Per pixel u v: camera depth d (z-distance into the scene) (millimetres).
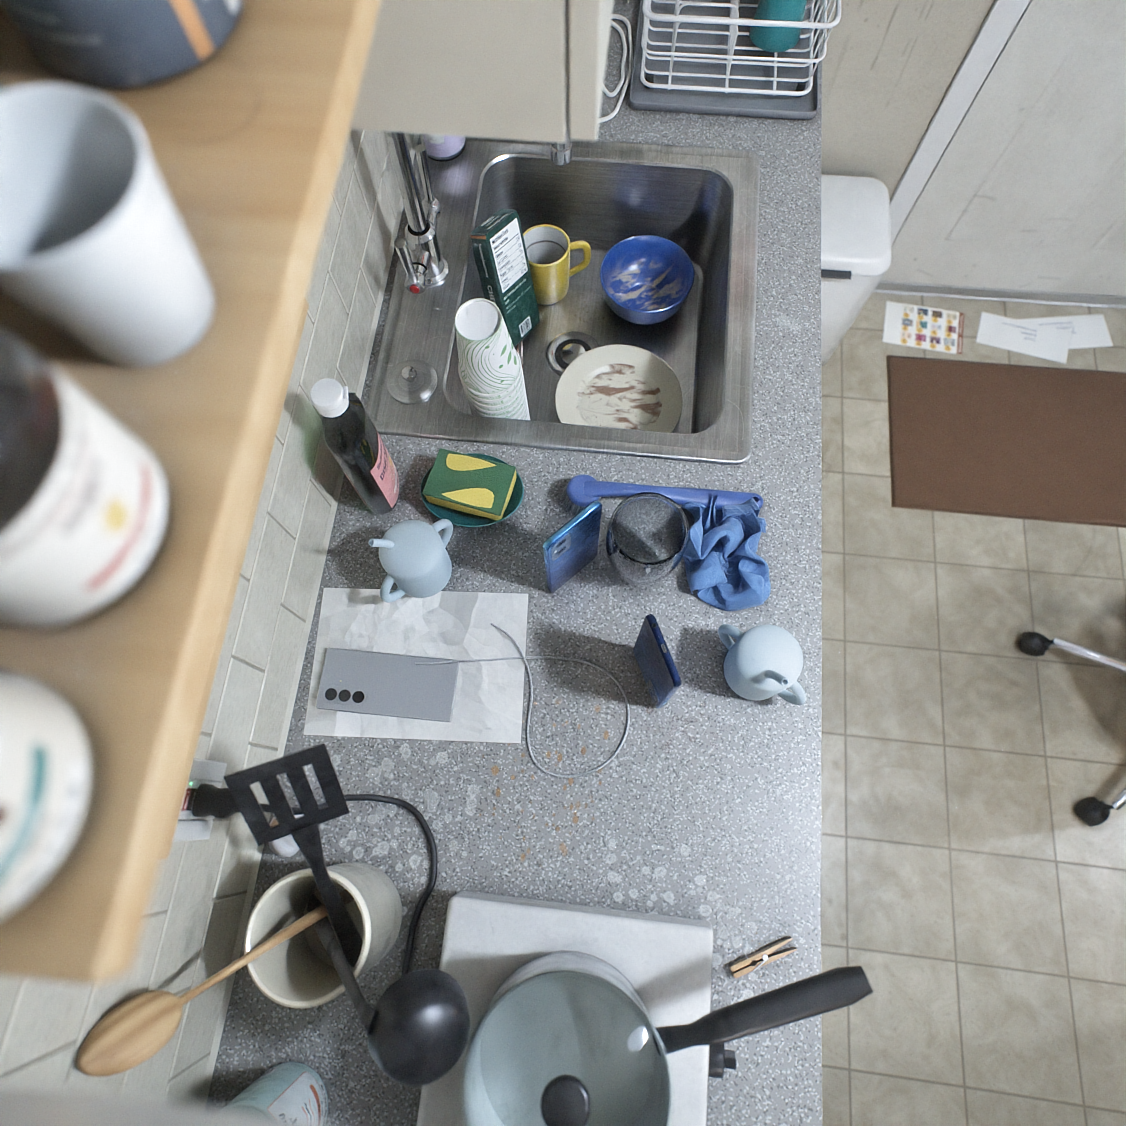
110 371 268
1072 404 1958
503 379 887
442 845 799
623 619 873
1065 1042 1513
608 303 1165
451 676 847
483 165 1091
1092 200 1745
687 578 874
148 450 257
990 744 1698
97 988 546
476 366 853
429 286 1025
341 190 853
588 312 1211
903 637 1780
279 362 279
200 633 241
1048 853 1623
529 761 825
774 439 942
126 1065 538
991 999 1538
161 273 237
